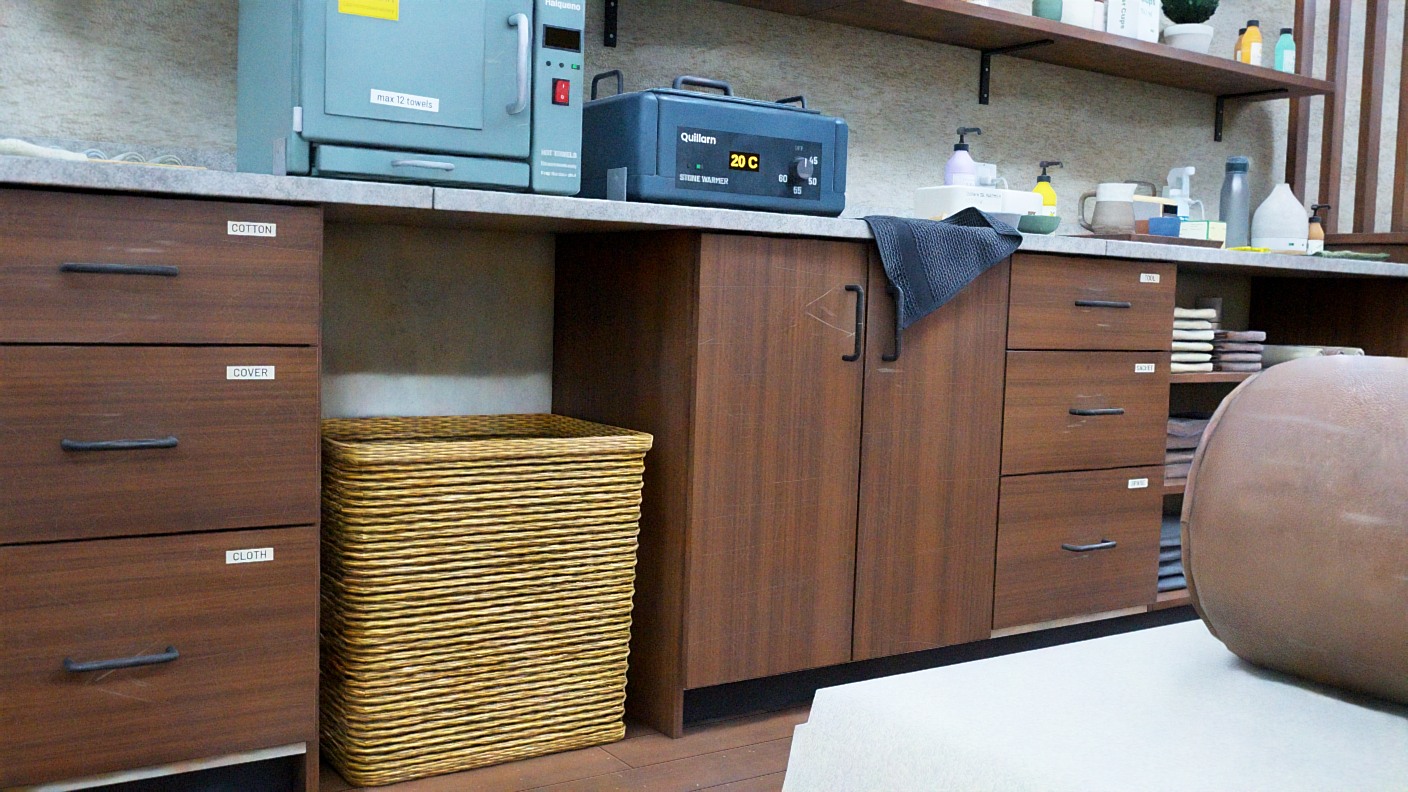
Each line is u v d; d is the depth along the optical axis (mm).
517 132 1940
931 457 2362
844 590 2272
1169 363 2721
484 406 2382
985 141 3047
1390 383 527
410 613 1872
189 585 1658
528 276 2410
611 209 1935
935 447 2365
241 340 1669
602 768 1979
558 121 1976
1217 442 563
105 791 1694
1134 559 2710
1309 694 546
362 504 1813
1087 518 2615
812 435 2204
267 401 1694
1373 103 3436
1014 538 2501
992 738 478
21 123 1937
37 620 1561
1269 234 3340
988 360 2422
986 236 2359
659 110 2082
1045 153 3162
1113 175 3307
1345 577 505
